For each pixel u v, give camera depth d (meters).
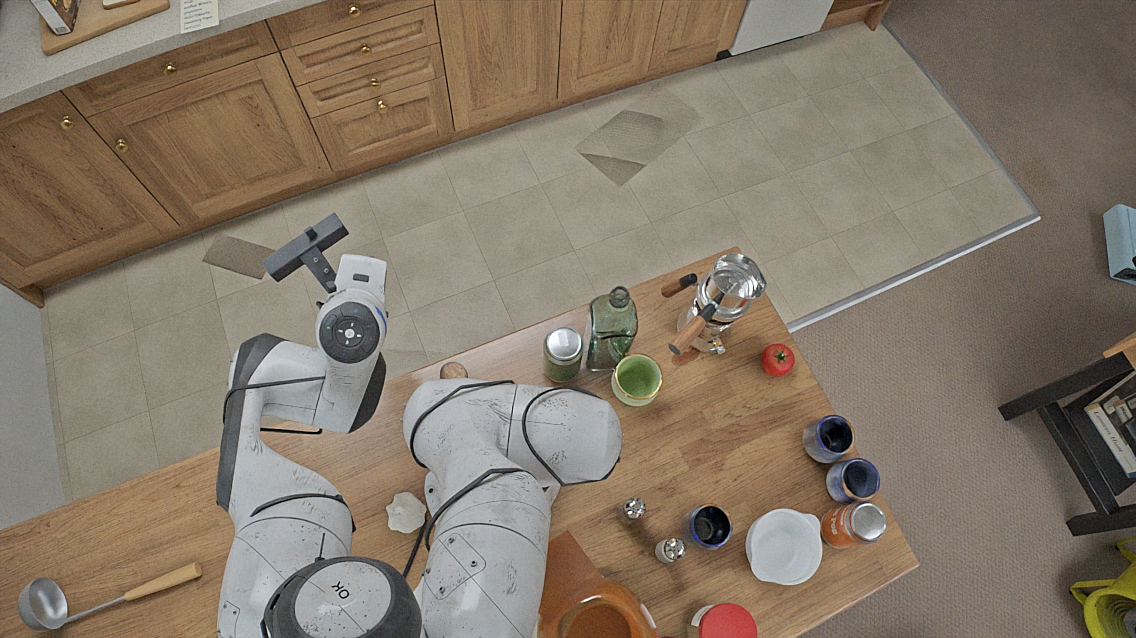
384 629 0.434
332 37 1.745
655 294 1.215
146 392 2.058
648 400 1.077
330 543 0.577
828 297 2.274
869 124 2.596
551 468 0.723
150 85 1.619
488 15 1.908
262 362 0.755
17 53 1.461
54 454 1.950
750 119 2.578
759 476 1.087
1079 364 2.203
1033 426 2.105
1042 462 2.055
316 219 2.333
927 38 2.822
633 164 2.469
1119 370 1.624
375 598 0.447
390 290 2.231
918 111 2.639
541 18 2.002
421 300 2.220
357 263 0.885
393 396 1.123
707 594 1.010
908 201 2.451
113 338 2.128
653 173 2.456
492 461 0.645
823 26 2.753
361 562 0.480
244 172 2.051
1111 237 2.374
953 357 2.198
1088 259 2.384
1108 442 1.855
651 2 2.129
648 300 1.210
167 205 2.022
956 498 2.003
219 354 2.119
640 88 2.621
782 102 2.621
